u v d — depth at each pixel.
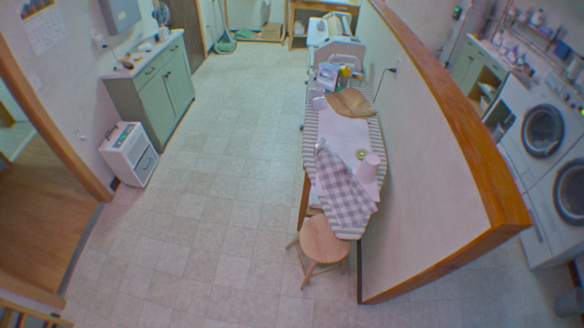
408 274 0.850
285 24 3.700
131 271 1.450
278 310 1.371
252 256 1.600
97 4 1.254
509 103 2.095
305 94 2.858
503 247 1.600
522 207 0.448
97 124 1.571
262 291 1.447
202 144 2.269
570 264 1.353
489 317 1.241
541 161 1.468
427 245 0.756
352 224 0.825
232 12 3.831
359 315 1.349
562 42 1.463
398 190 1.092
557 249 1.165
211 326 1.279
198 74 3.153
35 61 0.906
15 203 1.665
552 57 1.700
